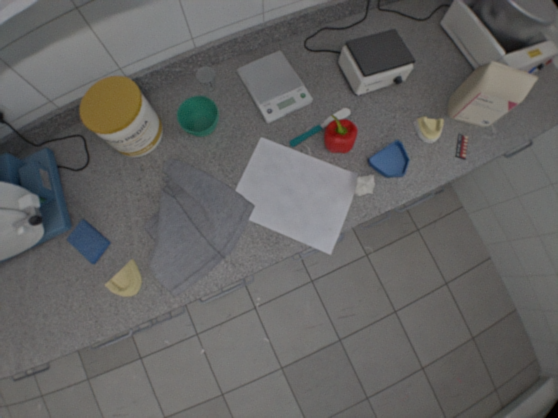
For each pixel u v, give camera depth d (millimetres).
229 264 701
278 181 746
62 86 678
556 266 1150
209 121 782
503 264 1491
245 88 810
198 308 1533
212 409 1416
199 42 755
